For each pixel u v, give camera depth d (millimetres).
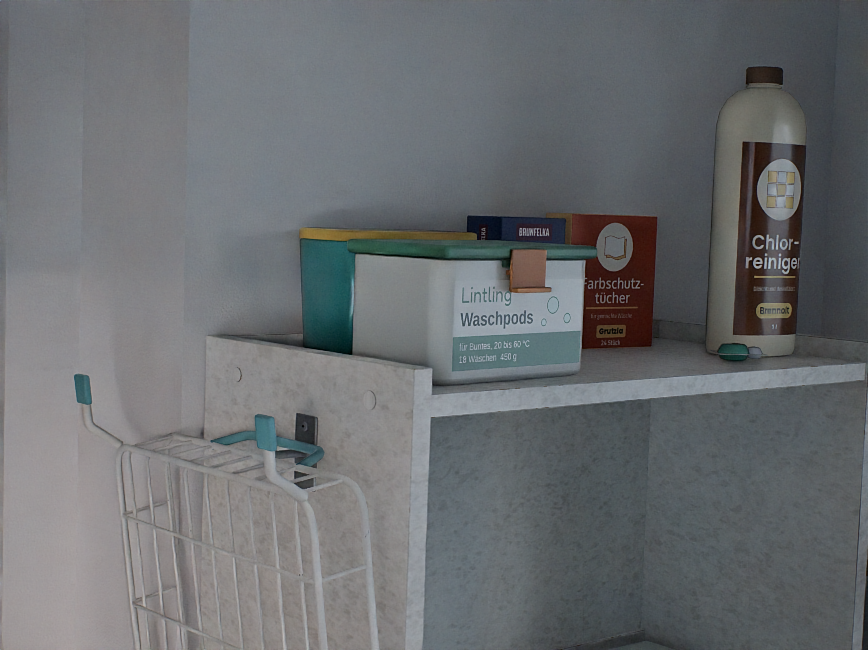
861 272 1881
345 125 1413
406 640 1134
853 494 1516
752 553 1612
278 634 1257
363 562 1169
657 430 1706
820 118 1889
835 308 1911
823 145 1898
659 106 1693
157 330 1350
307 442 1214
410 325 1194
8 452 1421
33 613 1452
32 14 1400
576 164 1616
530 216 1578
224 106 1326
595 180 1637
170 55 1321
